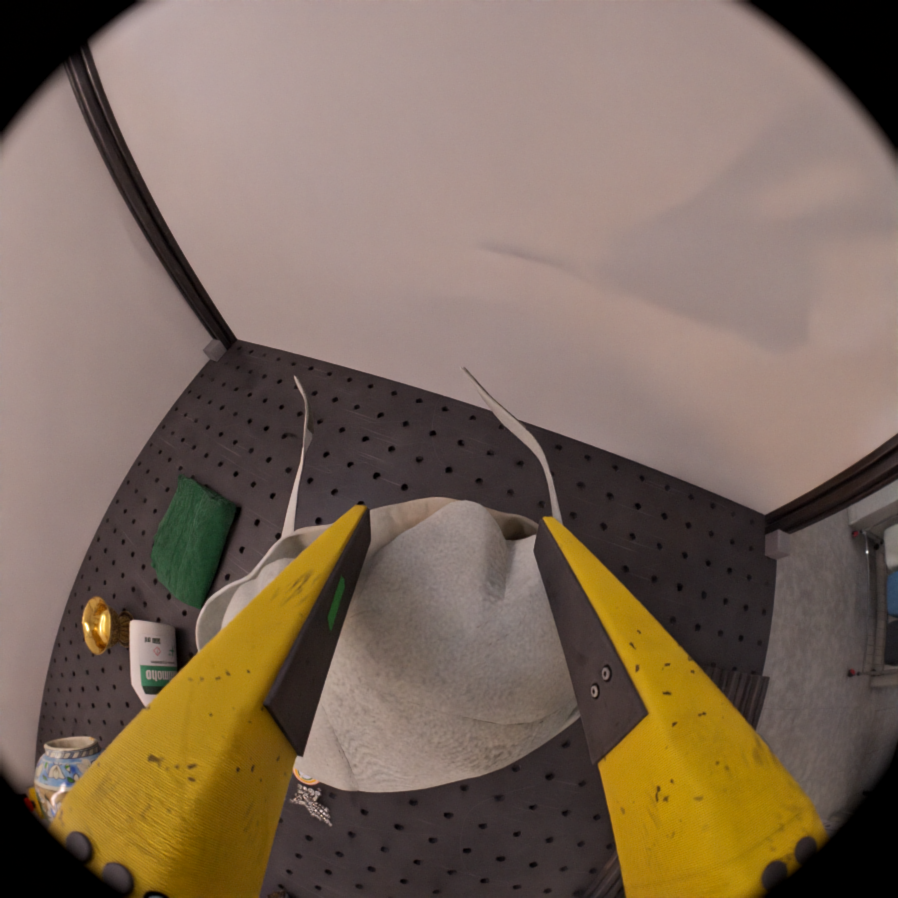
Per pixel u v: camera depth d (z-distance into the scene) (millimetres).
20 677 205
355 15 102
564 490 468
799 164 81
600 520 442
